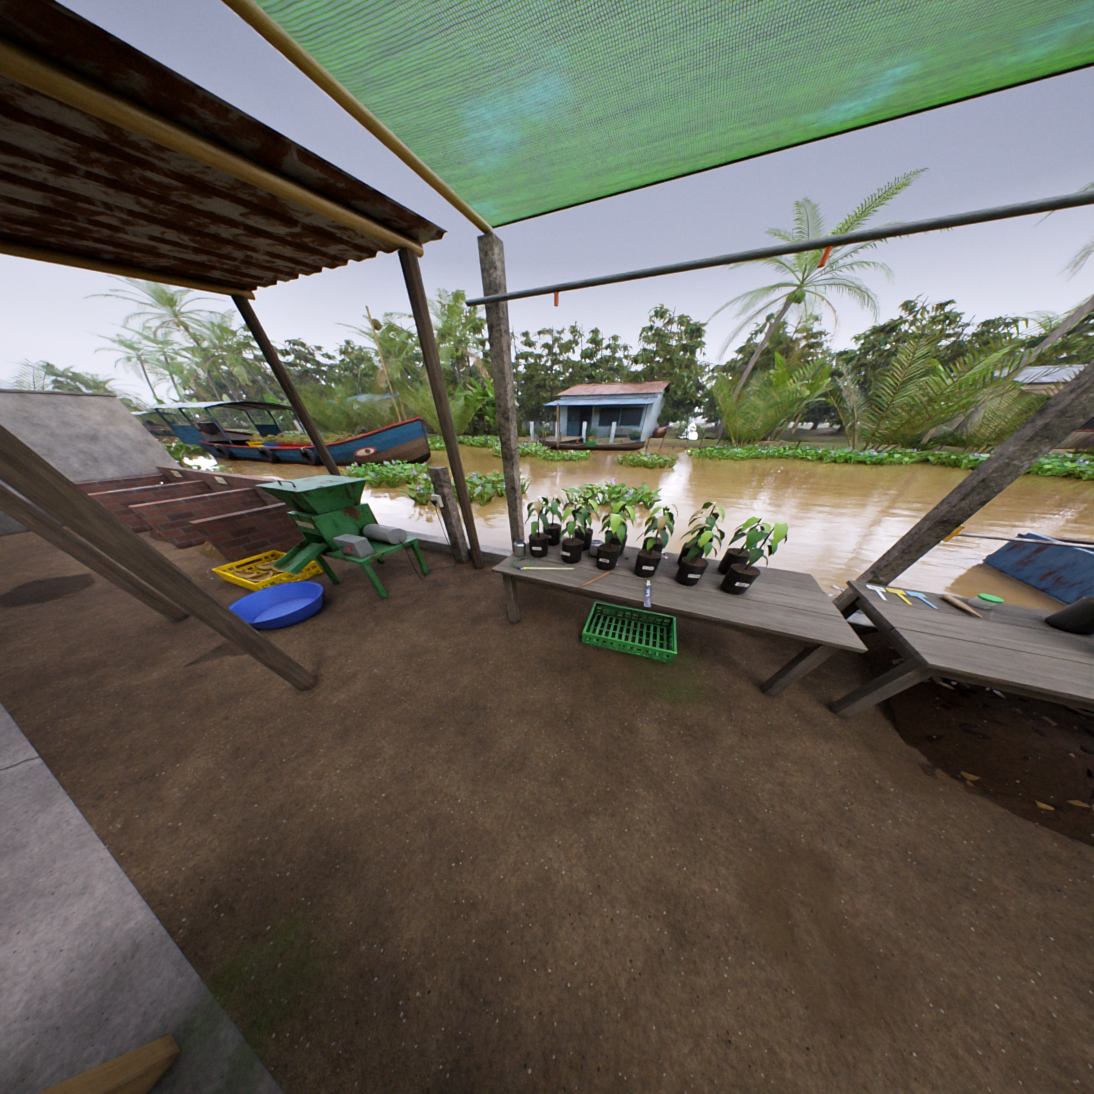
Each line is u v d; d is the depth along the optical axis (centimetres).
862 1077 55.8
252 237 115.9
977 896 77.1
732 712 125.4
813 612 113.8
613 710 126.2
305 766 105.7
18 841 86.8
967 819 91.9
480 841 87.0
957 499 106.8
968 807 94.8
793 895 77.2
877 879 79.9
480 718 122.7
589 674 144.0
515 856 84.0
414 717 123.1
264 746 112.1
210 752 110.1
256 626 166.8
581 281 84.0
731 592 124.6
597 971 66.5
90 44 52.3
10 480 61.4
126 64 55.6
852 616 166.9
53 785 100.1
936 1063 57.1
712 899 76.5
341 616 186.1
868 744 113.2
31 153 75.2
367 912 74.4
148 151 74.6
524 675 143.4
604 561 140.0
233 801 96.0
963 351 1429.4
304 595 203.1
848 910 74.8
